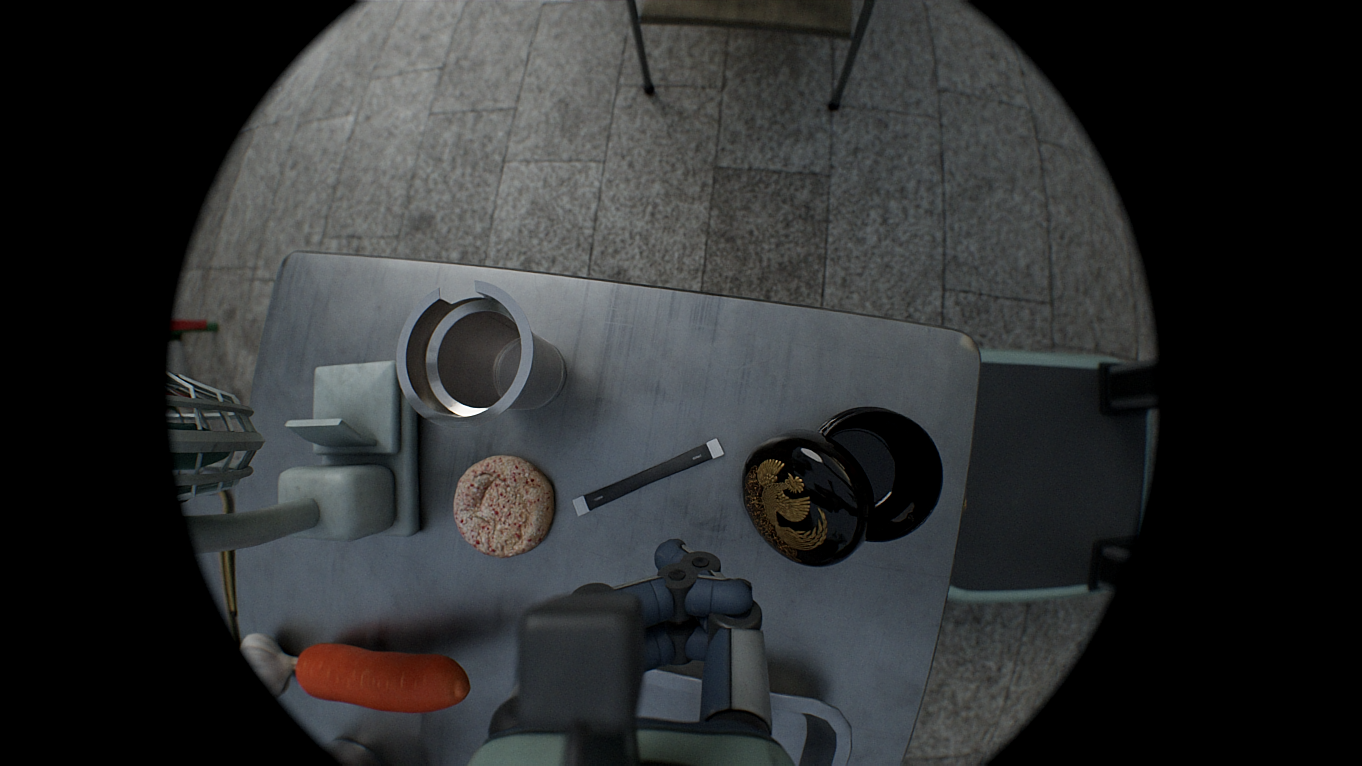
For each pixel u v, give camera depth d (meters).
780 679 0.280
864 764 0.267
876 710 0.270
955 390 0.283
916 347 0.289
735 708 0.118
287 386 0.344
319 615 0.323
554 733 0.097
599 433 0.308
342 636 0.319
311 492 0.260
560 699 0.056
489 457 0.310
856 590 0.280
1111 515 0.690
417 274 0.337
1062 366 0.727
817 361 0.296
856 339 0.294
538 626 0.060
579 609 0.062
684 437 0.301
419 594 0.314
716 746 0.095
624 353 0.311
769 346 0.300
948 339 0.287
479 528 0.301
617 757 0.071
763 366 0.299
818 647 0.279
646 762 0.083
